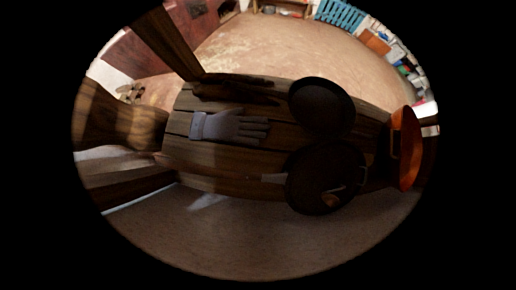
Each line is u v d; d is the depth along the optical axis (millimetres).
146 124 372
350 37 801
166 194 250
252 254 89
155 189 204
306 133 321
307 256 69
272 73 623
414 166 166
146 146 400
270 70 627
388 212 112
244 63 639
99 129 137
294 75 621
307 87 339
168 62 216
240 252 92
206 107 337
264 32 721
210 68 638
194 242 96
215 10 462
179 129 327
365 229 95
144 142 379
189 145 319
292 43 686
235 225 190
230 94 295
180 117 333
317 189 192
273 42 685
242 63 639
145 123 367
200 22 472
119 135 245
